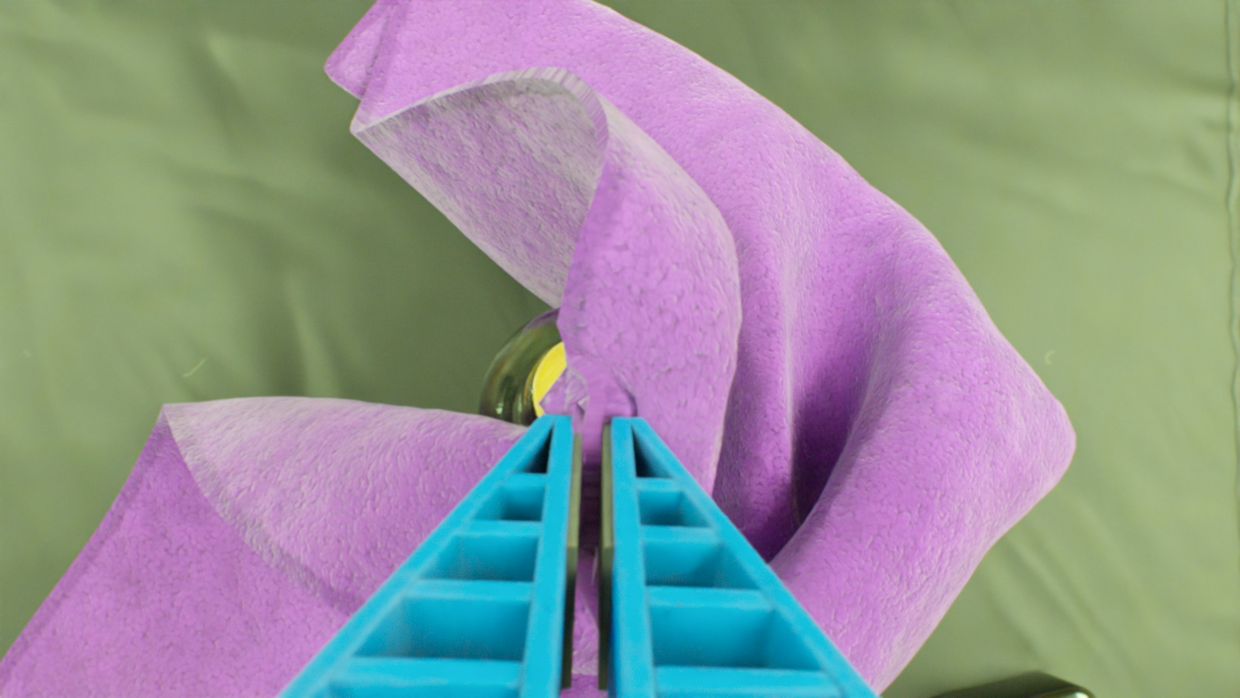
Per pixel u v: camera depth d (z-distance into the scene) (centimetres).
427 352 22.8
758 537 20.1
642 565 8.1
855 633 17.4
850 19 24.3
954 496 18.3
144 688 20.9
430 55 23.3
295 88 23.9
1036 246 23.4
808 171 22.1
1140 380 22.9
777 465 20.1
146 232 23.2
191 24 24.1
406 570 7.8
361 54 23.8
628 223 10.6
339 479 14.4
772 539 20.0
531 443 10.6
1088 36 24.3
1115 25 24.4
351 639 6.9
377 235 23.3
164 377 22.6
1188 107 24.0
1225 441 22.7
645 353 11.2
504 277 23.1
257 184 23.4
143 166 23.5
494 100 15.5
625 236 10.6
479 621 7.6
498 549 8.6
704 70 22.5
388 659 6.7
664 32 24.2
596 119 11.2
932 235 21.8
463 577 8.7
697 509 9.2
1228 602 22.1
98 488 22.2
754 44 24.2
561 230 17.7
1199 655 21.9
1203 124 24.0
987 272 23.3
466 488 12.7
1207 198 23.7
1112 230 23.5
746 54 24.1
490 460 12.3
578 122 14.0
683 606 7.6
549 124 14.9
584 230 10.6
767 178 21.3
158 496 21.9
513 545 8.6
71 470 22.3
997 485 19.0
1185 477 22.5
